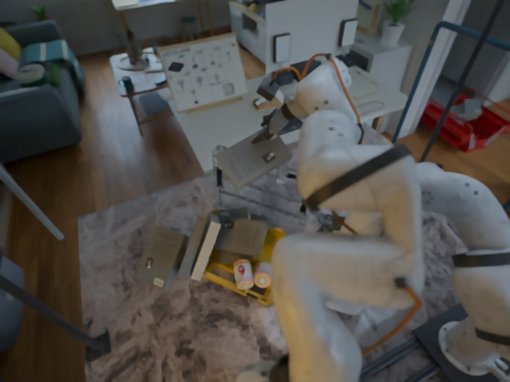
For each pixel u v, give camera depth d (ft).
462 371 2.375
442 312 2.783
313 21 5.639
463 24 9.825
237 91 5.556
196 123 5.129
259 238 3.015
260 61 12.583
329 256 1.078
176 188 4.037
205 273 3.132
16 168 8.362
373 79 5.969
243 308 2.880
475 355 2.231
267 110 5.328
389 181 1.081
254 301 2.923
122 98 10.859
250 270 2.923
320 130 1.304
